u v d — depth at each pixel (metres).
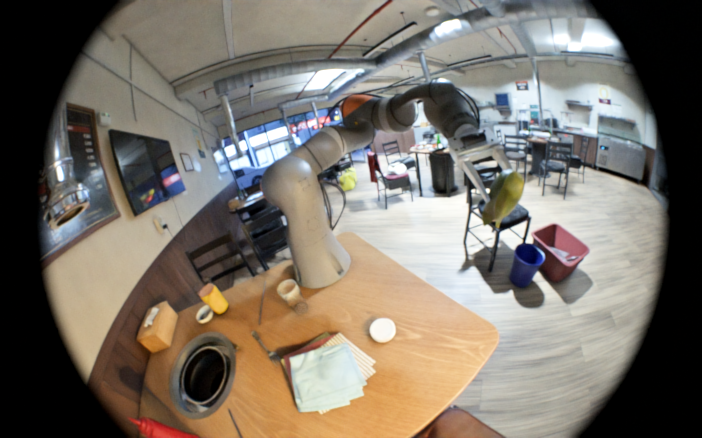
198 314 0.515
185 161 1.588
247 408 0.230
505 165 0.273
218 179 3.088
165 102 1.130
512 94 3.335
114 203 0.405
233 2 0.648
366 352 0.363
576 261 0.613
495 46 1.882
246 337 0.442
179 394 0.216
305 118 5.718
